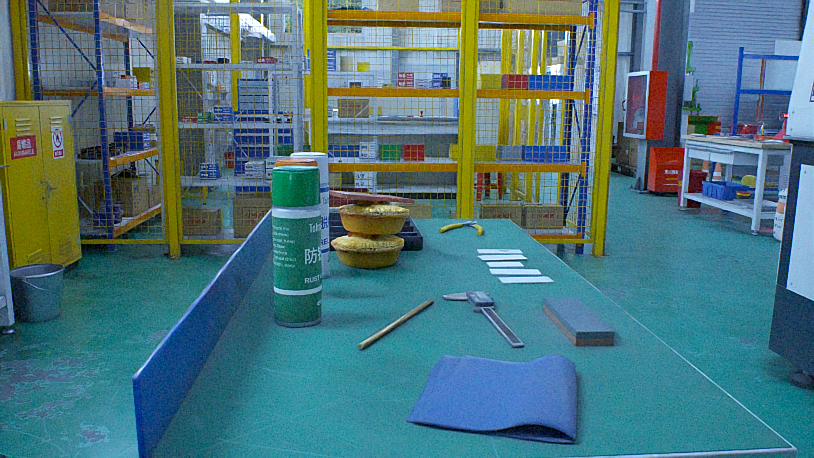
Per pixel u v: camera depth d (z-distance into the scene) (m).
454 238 1.490
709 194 6.843
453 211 5.274
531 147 5.066
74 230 4.364
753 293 4.014
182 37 8.011
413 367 0.763
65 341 3.083
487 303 0.974
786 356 2.761
